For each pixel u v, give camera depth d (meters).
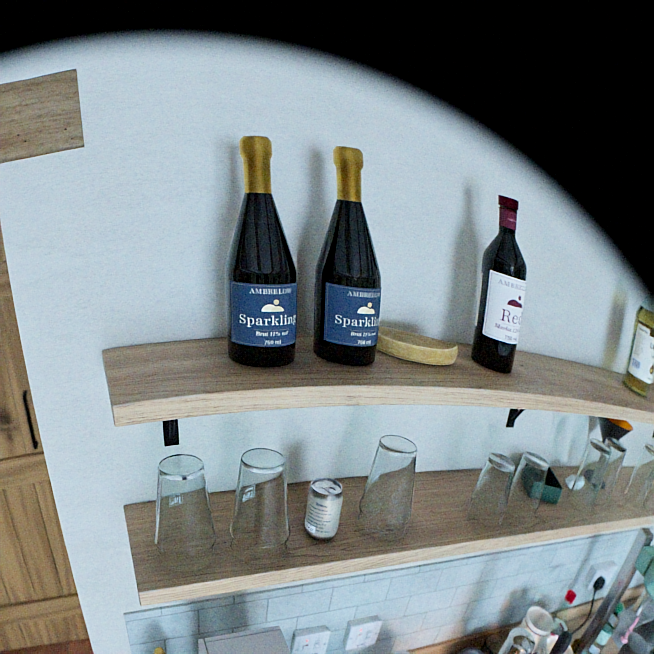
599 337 0.690
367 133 0.448
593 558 1.211
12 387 1.728
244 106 0.423
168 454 0.823
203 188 0.519
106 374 0.600
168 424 0.779
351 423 0.822
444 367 0.606
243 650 0.857
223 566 0.751
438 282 0.634
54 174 0.476
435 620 1.256
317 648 1.185
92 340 0.666
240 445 0.829
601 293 0.610
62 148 0.446
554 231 0.530
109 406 0.746
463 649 1.369
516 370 0.631
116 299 0.627
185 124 0.442
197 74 0.380
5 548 2.242
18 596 2.454
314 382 0.548
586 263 0.566
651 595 0.863
